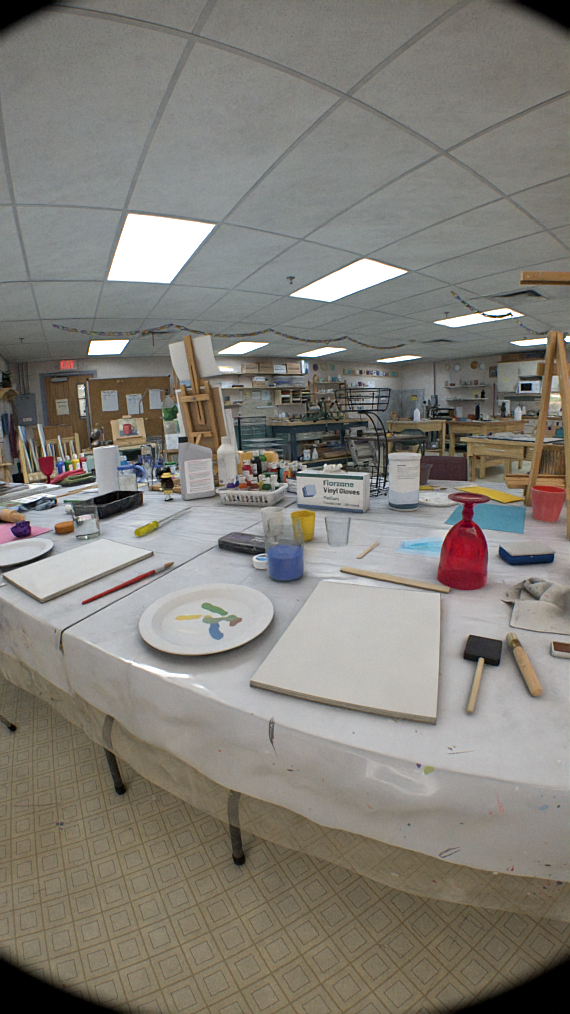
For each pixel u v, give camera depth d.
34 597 0.675
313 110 1.110
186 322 4.487
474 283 3.172
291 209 1.927
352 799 0.336
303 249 2.525
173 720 0.446
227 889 0.645
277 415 8.411
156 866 0.691
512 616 0.541
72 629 0.573
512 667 0.431
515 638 0.468
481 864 0.278
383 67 0.868
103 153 1.232
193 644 0.533
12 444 5.099
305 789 0.373
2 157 1.077
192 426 1.891
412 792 0.302
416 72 0.878
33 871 0.618
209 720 0.420
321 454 6.551
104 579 0.773
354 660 0.471
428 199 1.768
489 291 3.371
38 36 0.588
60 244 1.995
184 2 0.593
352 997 0.400
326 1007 0.385
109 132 1.108
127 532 1.109
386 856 0.709
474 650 0.461
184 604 0.653
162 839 0.768
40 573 0.778
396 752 0.330
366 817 0.336
